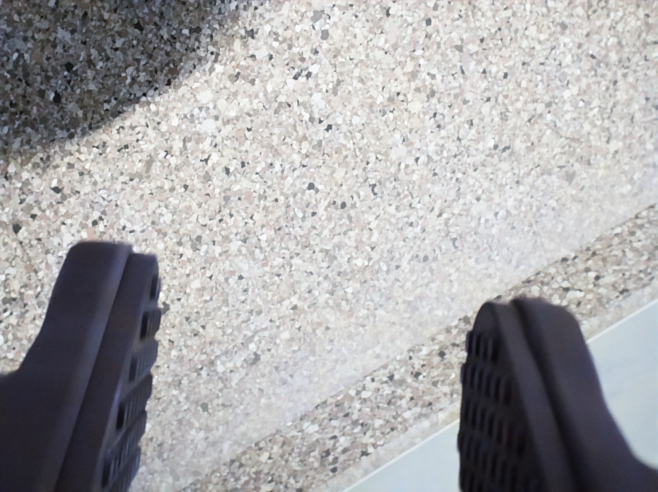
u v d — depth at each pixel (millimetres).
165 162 910
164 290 942
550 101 1000
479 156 995
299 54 918
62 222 899
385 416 970
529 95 992
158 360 959
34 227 894
